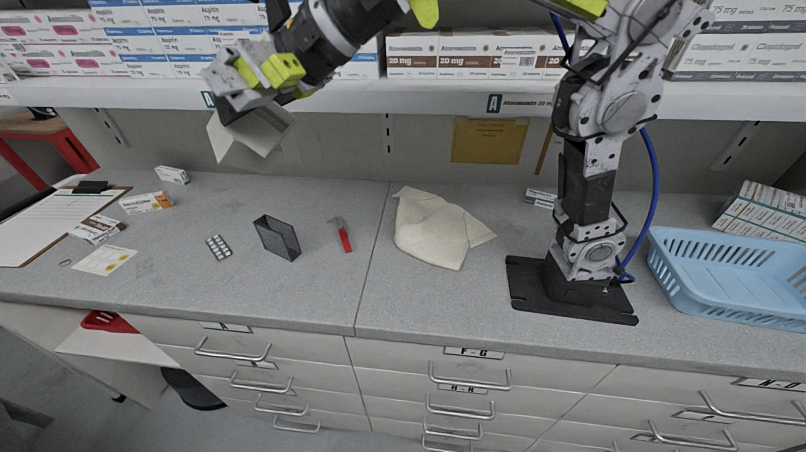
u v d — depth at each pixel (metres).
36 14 0.547
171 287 0.576
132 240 0.686
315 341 0.605
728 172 0.736
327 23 0.247
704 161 0.725
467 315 0.513
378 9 0.240
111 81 0.577
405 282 0.572
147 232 0.708
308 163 0.869
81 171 1.434
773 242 0.537
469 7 0.581
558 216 0.471
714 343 0.464
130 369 1.099
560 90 0.321
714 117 0.436
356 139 0.799
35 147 2.021
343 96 0.481
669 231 0.570
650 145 0.369
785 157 0.696
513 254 0.624
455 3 0.580
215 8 0.492
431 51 0.506
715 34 0.442
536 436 0.835
